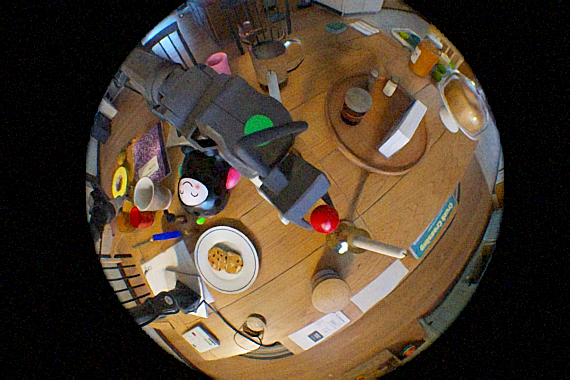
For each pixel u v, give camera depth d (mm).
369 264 465
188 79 145
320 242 483
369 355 971
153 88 144
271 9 1788
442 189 501
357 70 600
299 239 486
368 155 491
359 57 617
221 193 413
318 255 476
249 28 1402
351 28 670
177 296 375
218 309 446
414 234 476
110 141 1468
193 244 487
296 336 668
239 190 516
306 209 116
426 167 517
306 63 608
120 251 1188
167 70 143
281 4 1642
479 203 1203
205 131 142
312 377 931
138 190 424
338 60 611
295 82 588
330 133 501
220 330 426
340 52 623
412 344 943
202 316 423
